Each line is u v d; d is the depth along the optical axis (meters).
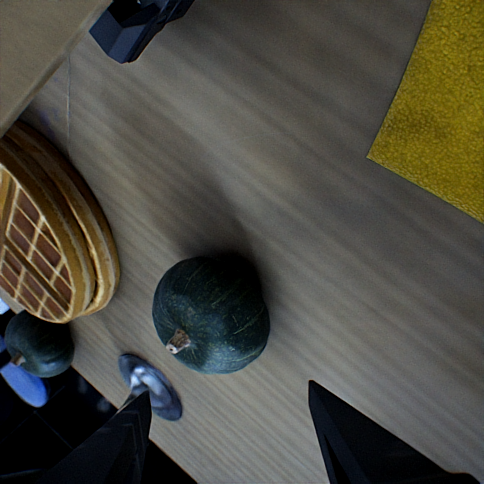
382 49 0.206
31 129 0.390
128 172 0.348
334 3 0.208
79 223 0.381
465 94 0.194
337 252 0.273
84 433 3.144
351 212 0.255
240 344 0.300
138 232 0.377
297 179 0.265
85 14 0.131
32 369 0.531
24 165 0.365
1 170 0.368
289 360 0.346
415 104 0.207
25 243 0.412
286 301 0.318
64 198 0.376
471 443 0.284
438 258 0.239
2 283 0.487
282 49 0.233
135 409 0.169
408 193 0.231
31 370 0.535
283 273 0.307
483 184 0.207
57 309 0.441
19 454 2.996
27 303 0.471
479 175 0.206
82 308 0.422
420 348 0.272
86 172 0.379
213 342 0.298
